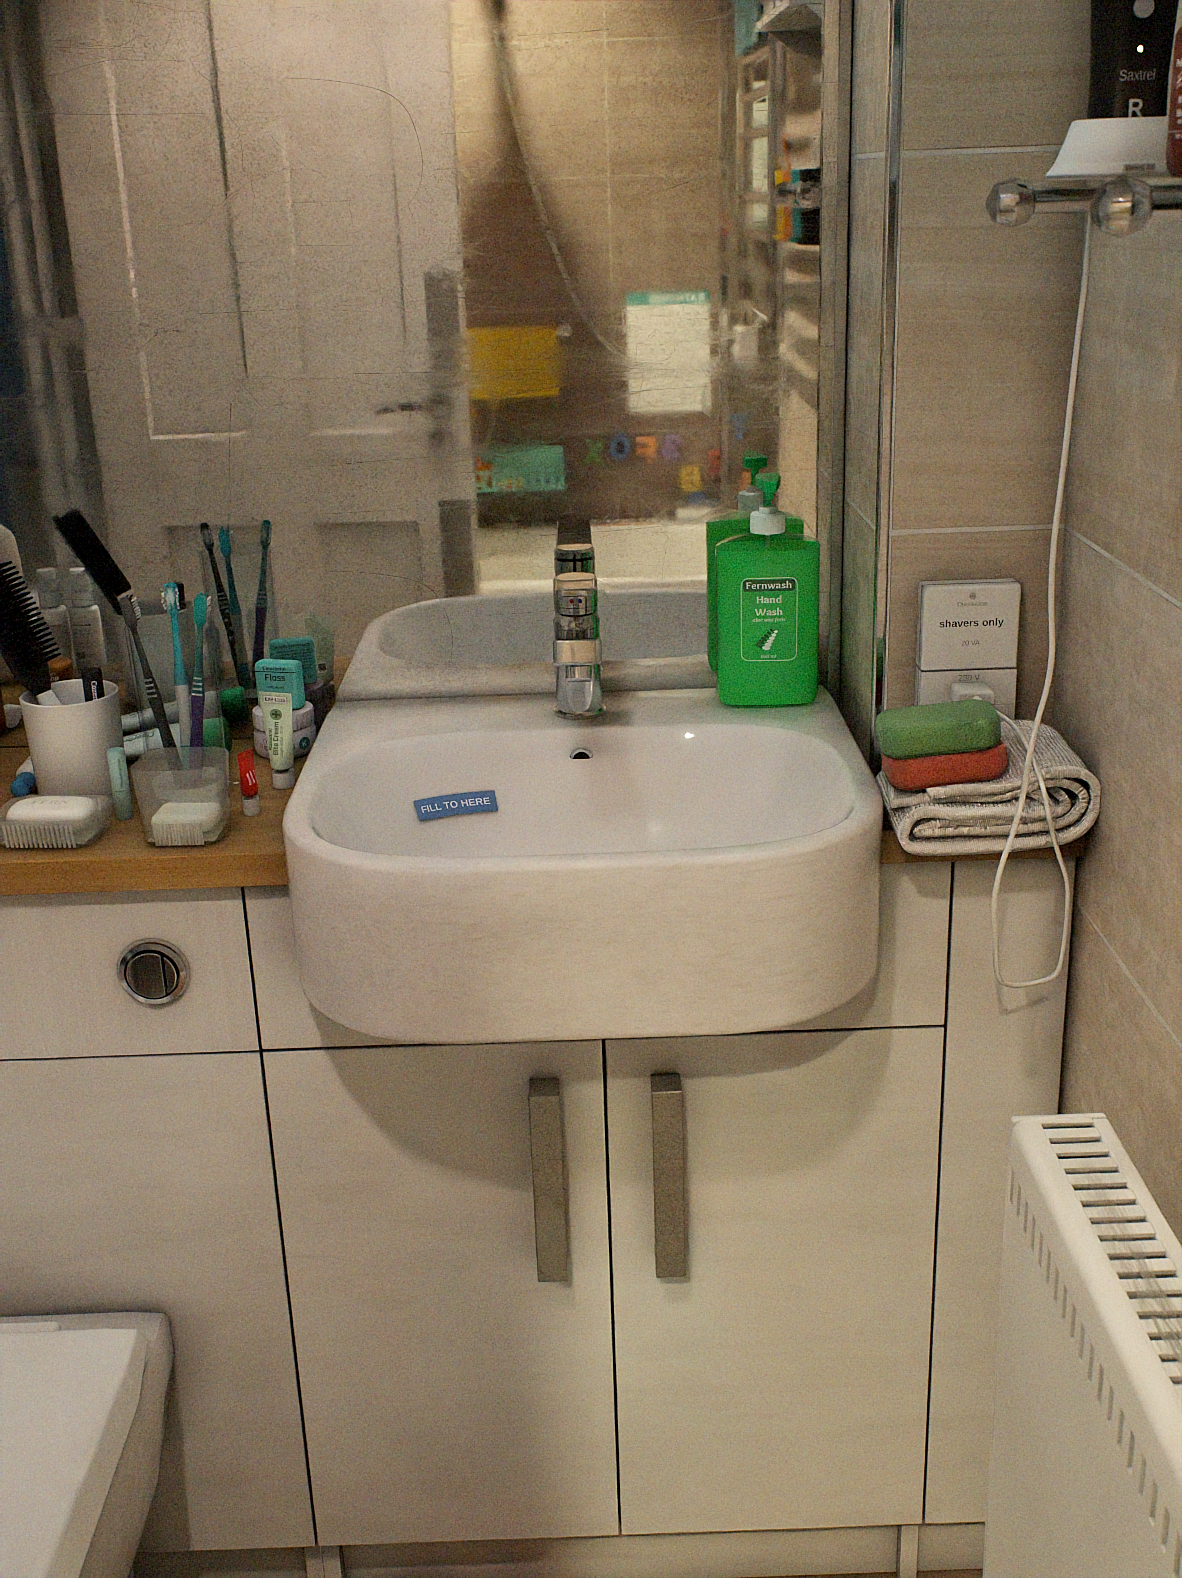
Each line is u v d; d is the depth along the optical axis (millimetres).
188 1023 1486
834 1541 1742
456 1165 1540
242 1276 1578
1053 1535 1171
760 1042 1500
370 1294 1587
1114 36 1046
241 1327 1598
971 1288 1594
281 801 1532
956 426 1426
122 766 1484
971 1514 1688
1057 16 1318
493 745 1583
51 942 1457
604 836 1590
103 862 1416
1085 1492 1089
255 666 1636
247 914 1451
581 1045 1499
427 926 1288
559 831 1590
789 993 1323
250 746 1689
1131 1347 1003
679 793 1584
